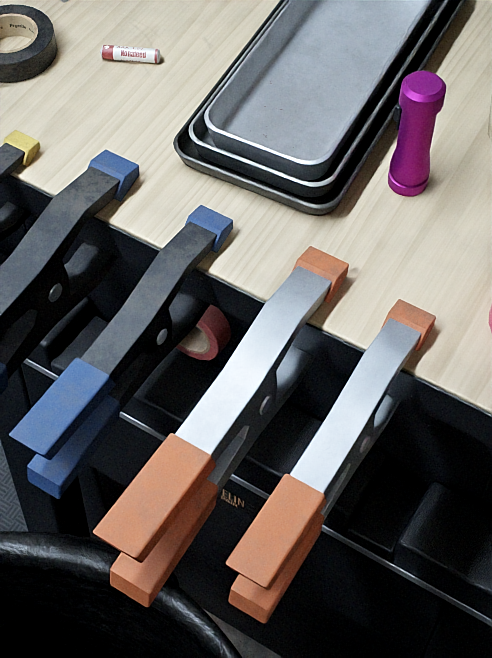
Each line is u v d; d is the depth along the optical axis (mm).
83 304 915
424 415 762
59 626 1076
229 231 683
